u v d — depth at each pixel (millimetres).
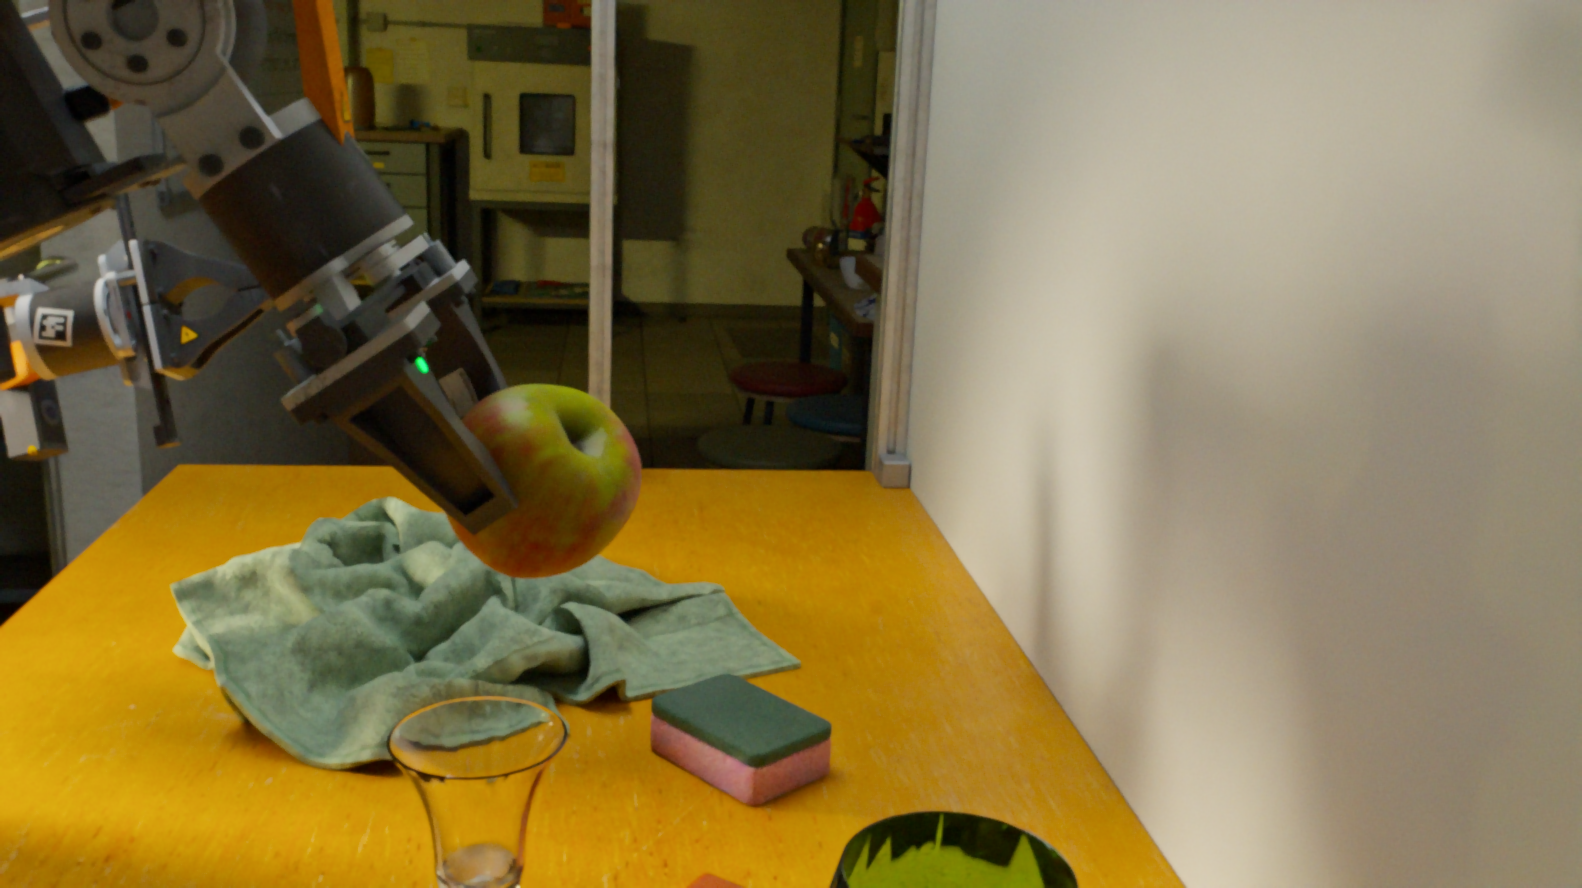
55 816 732
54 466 2120
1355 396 556
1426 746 505
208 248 2566
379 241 479
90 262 2122
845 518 1280
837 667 959
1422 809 507
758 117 6768
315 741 813
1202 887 693
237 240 476
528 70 5999
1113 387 825
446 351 562
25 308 886
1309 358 593
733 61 6687
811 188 6885
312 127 471
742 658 956
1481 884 472
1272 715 622
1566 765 431
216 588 950
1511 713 458
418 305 455
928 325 1312
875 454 1407
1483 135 476
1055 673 926
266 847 712
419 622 912
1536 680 446
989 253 1102
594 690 873
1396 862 523
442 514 1054
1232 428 666
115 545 1128
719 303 6978
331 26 485
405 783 781
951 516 1214
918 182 1335
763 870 712
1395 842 524
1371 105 547
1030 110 998
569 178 6134
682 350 6147
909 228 1348
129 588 1041
